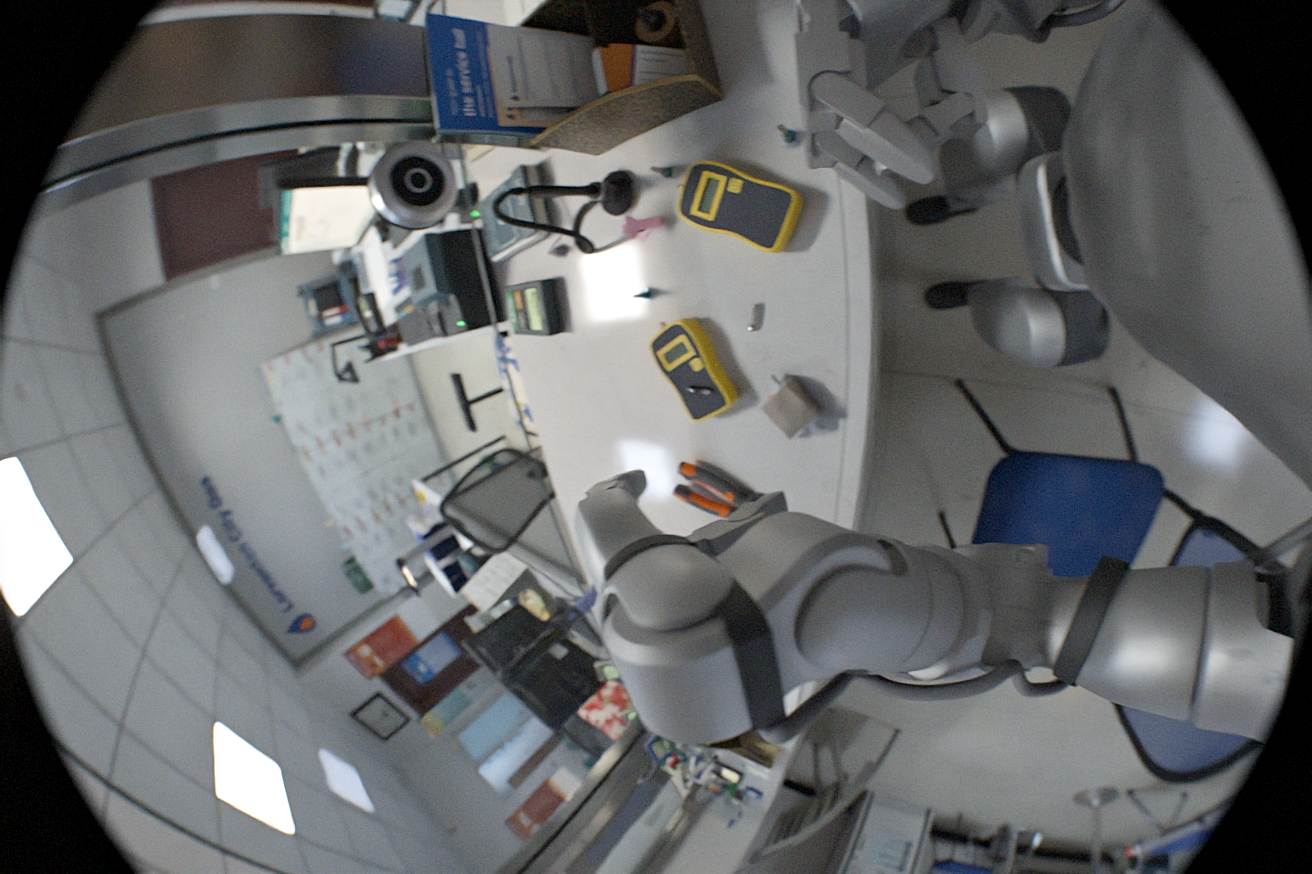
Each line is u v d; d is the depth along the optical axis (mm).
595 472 673
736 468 481
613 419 579
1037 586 116
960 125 92
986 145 217
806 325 346
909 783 1714
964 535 996
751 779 1061
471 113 238
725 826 1253
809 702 103
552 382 630
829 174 262
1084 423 633
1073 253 173
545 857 502
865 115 89
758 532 131
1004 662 106
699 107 285
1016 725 1057
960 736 1299
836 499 412
